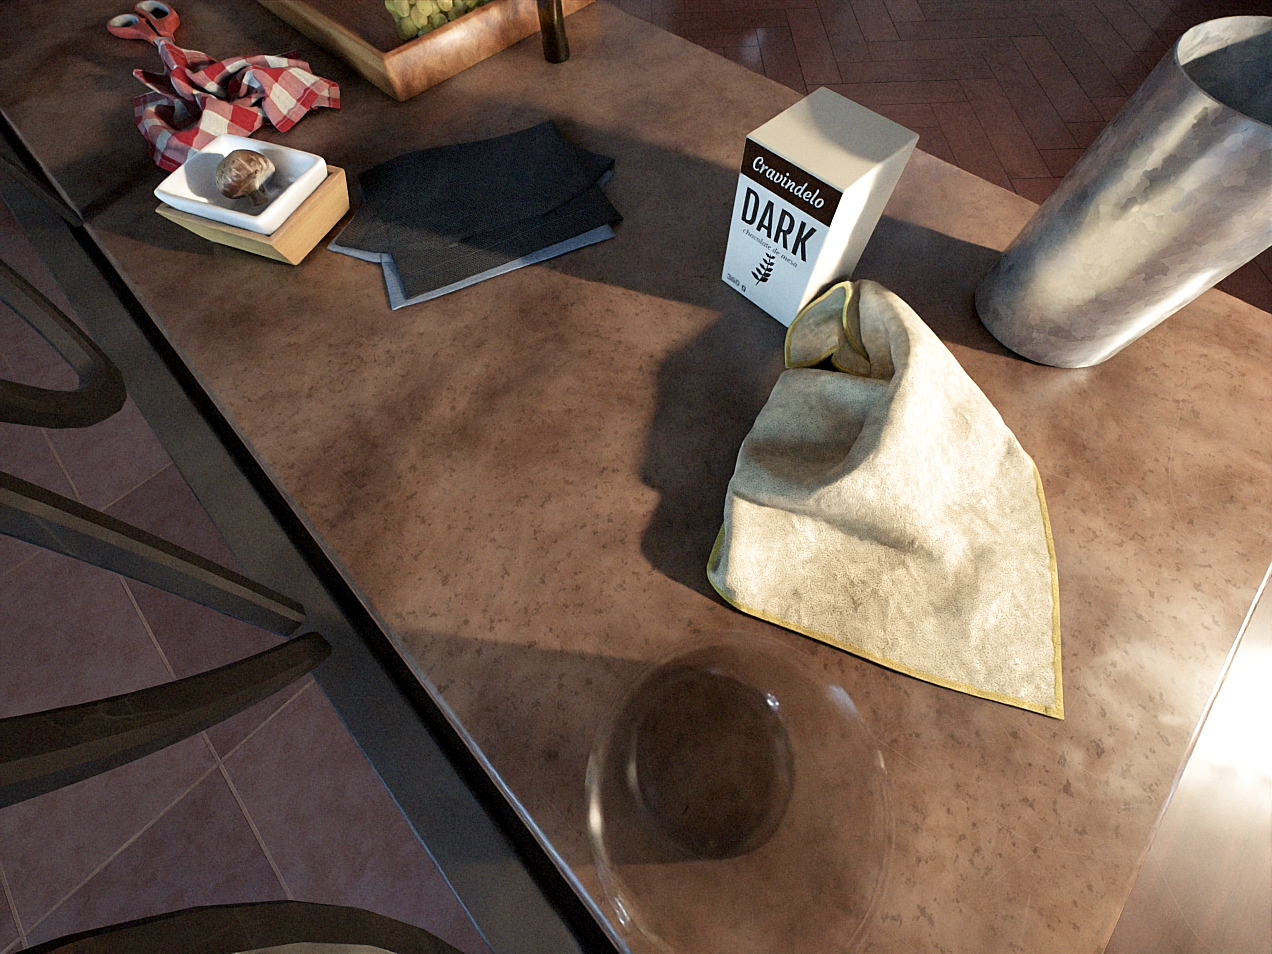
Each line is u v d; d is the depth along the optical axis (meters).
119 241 0.429
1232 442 0.317
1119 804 0.237
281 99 0.486
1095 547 0.290
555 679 0.267
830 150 0.277
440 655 0.274
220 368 0.366
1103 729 0.250
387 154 0.472
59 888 0.720
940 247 0.399
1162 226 0.250
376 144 0.479
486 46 0.533
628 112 0.491
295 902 0.138
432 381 0.355
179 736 0.159
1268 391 0.333
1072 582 0.282
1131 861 0.227
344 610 0.297
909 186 0.432
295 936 0.131
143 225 0.437
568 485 0.317
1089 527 0.296
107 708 0.137
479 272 0.395
